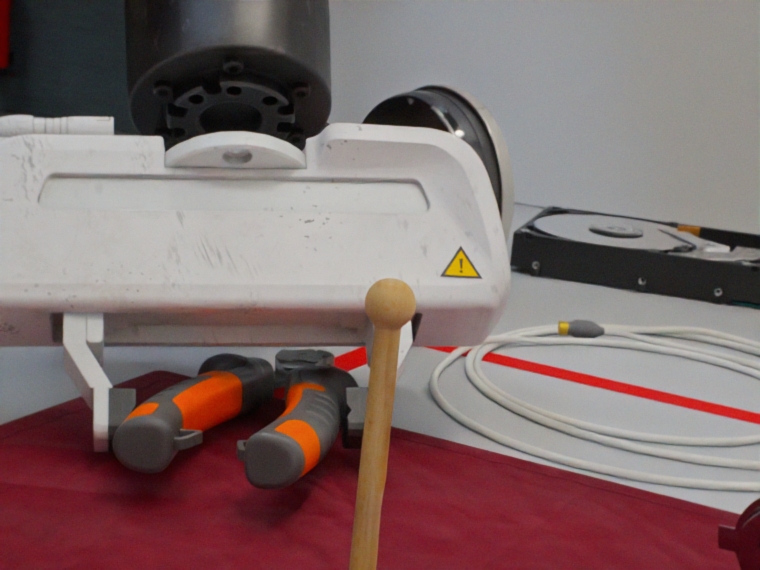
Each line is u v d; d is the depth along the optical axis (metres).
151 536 0.513
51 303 0.576
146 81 0.627
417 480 0.583
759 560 0.483
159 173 0.607
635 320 0.845
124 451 0.529
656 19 1.074
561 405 0.689
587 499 0.579
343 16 1.185
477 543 0.531
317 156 0.617
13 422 0.607
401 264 0.601
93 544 0.503
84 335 0.578
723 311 0.881
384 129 0.618
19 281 0.576
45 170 0.601
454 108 0.787
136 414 0.536
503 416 0.668
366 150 0.616
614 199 1.110
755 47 1.046
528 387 0.711
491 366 0.738
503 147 0.782
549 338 0.781
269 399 0.637
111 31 5.986
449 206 0.616
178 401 0.559
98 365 0.573
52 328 0.599
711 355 0.783
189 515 0.532
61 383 0.660
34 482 0.549
